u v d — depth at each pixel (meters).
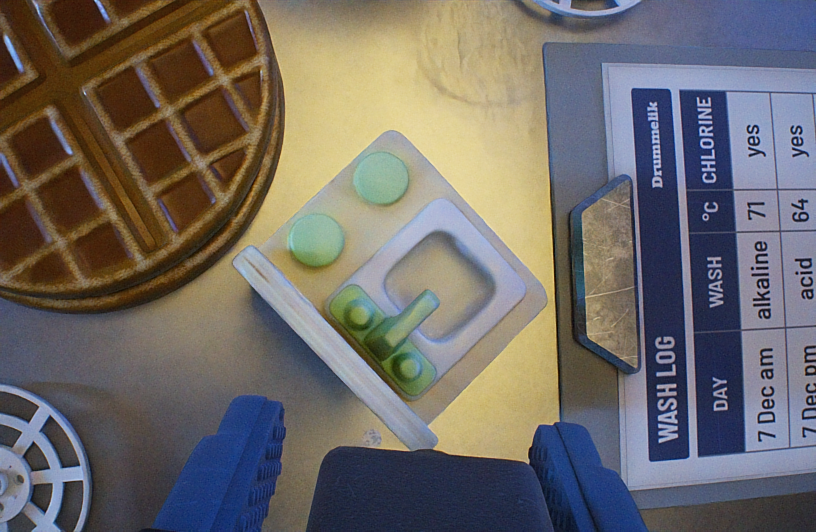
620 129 0.382
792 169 0.392
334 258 0.271
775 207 0.390
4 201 0.314
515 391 0.374
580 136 0.381
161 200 0.323
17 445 0.340
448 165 0.377
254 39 0.331
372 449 0.094
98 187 0.319
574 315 0.372
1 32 0.318
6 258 0.315
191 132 0.326
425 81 0.378
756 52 0.395
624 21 0.392
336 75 0.373
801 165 0.393
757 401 0.383
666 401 0.377
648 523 0.378
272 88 0.332
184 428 0.355
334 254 0.271
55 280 0.315
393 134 0.279
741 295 0.385
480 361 0.278
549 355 0.377
